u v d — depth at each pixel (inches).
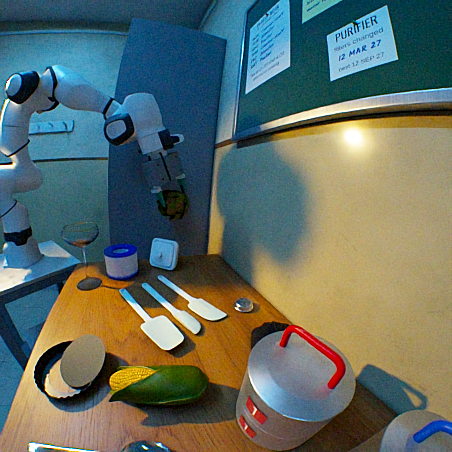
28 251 19.35
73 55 33.41
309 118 11.99
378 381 7.96
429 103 4.76
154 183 20.02
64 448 3.65
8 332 13.05
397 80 5.92
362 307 10.00
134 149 25.50
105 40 35.92
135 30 18.05
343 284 11.45
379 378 7.96
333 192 11.99
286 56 12.92
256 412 5.45
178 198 22.52
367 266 9.86
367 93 7.80
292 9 10.43
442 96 4.07
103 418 5.99
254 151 20.49
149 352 11.28
